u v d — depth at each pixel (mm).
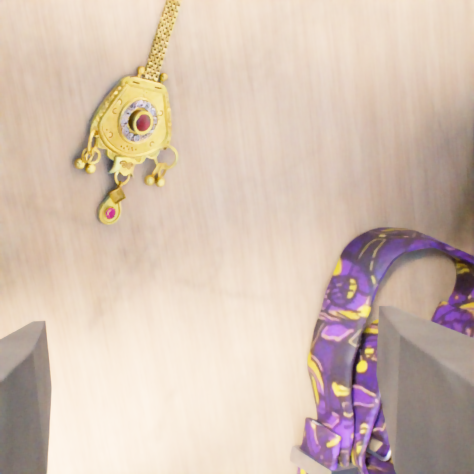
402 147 344
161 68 298
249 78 312
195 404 332
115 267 307
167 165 305
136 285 312
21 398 151
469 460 136
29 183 289
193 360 328
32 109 284
